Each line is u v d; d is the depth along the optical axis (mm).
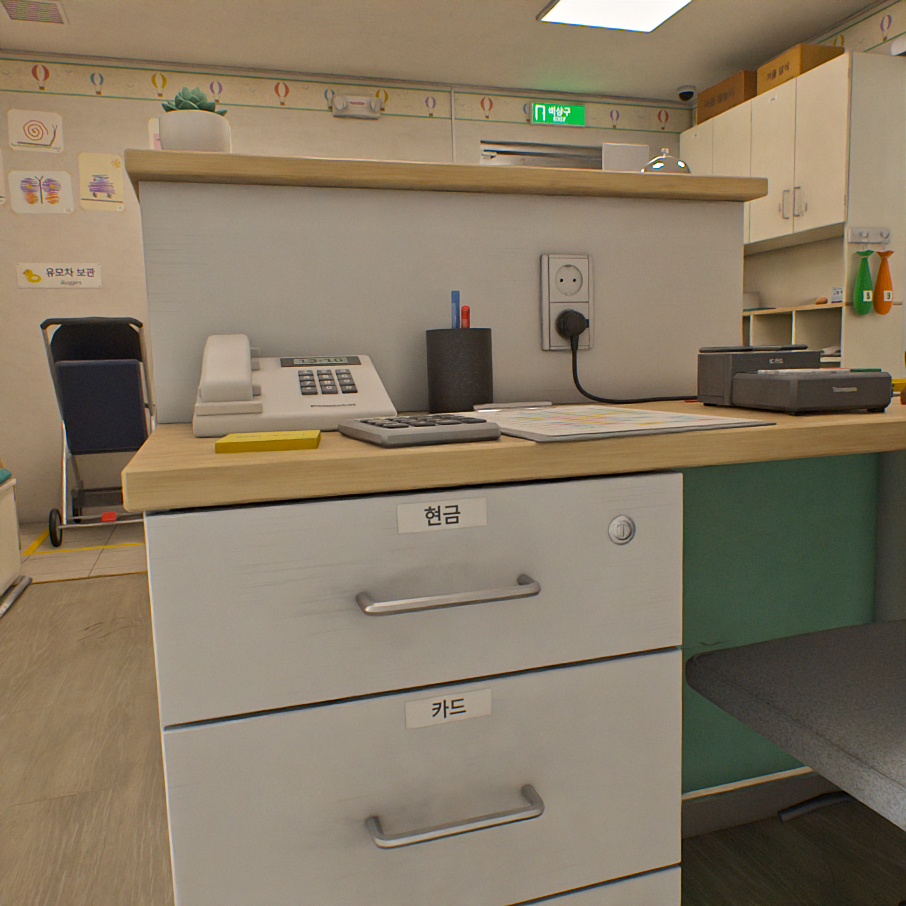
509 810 610
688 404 988
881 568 1416
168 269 910
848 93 3462
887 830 1335
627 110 5004
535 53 4206
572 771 657
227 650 561
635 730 672
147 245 900
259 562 561
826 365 3974
